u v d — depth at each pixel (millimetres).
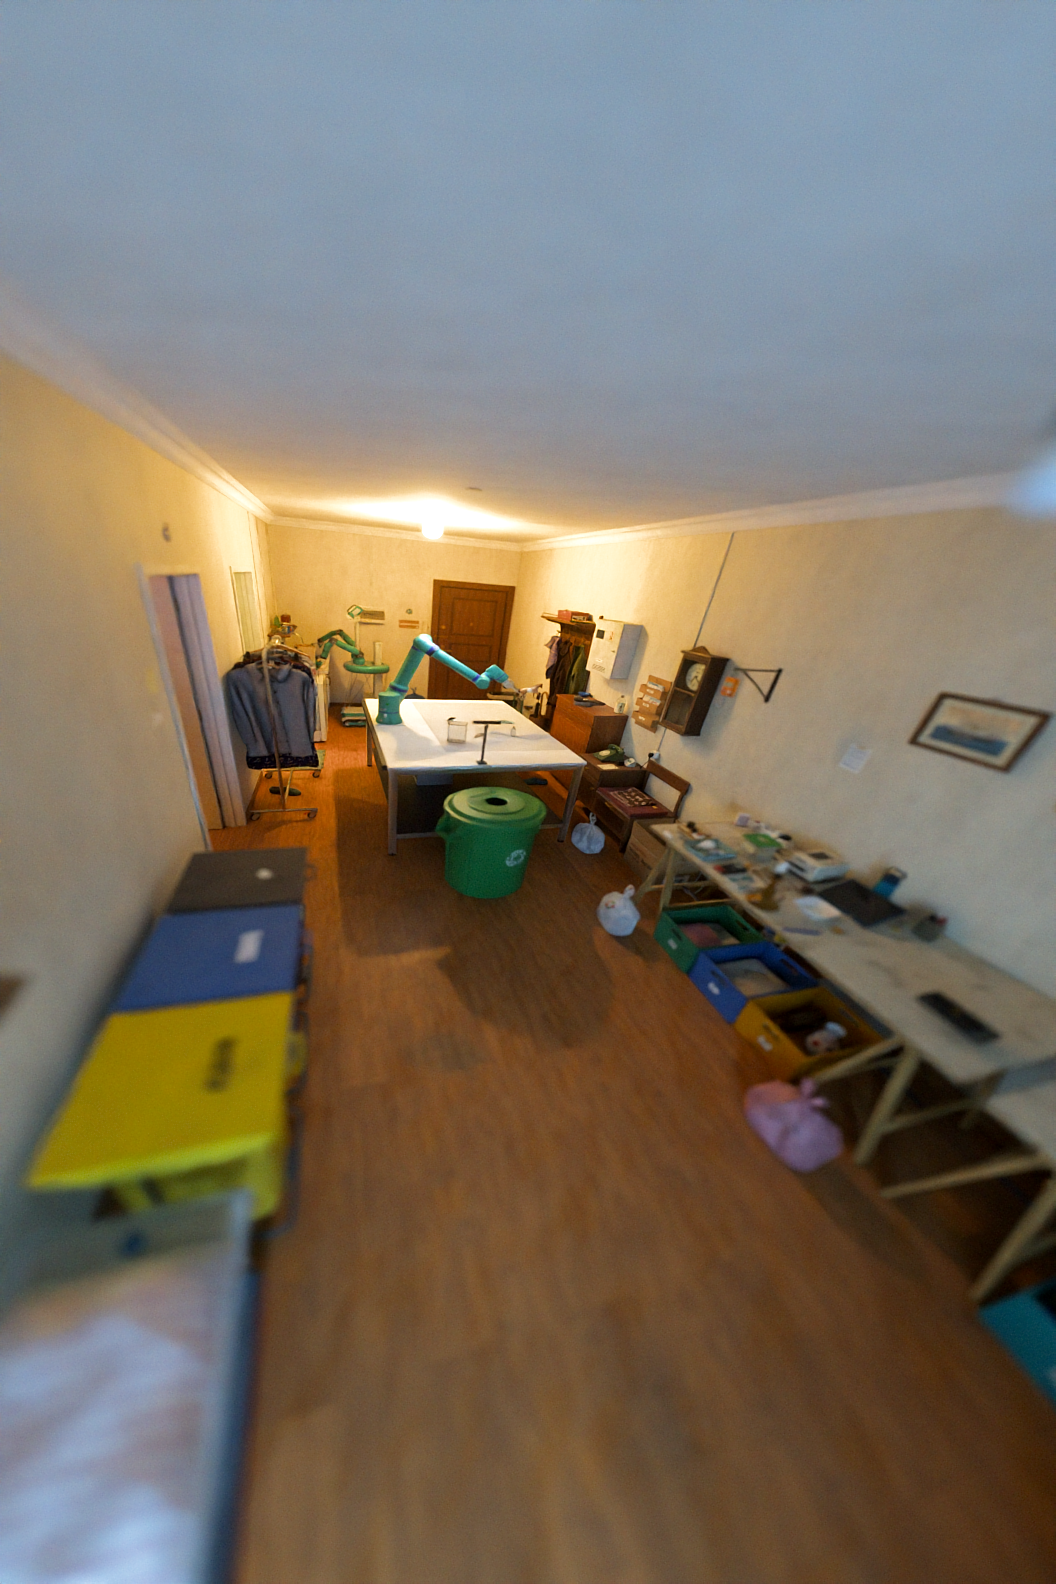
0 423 1156
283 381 1455
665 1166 1696
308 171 674
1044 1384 1260
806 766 2608
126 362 1416
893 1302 1409
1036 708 1732
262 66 537
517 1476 1081
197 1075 1190
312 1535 995
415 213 734
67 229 844
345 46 509
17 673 1177
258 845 3403
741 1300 1386
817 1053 2106
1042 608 1706
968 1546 1046
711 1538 1029
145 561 1993
